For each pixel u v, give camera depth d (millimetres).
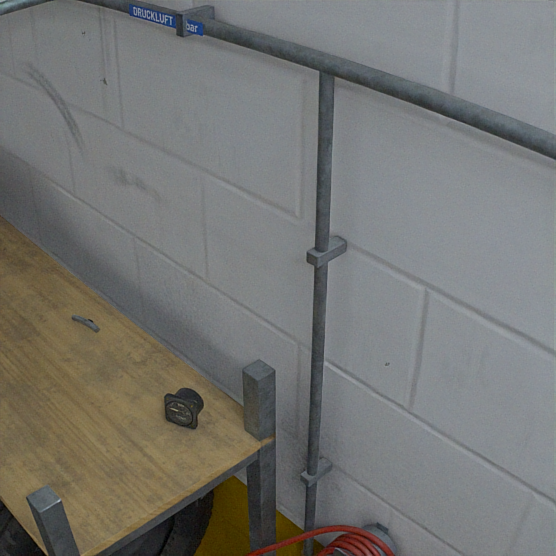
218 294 1522
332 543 1435
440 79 926
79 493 1241
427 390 1183
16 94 1870
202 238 1482
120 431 1364
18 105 1885
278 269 1342
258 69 1167
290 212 1255
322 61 984
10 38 1776
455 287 1054
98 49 1487
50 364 1511
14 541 1436
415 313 1135
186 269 1574
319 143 1056
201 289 1562
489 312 1025
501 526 1176
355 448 1392
